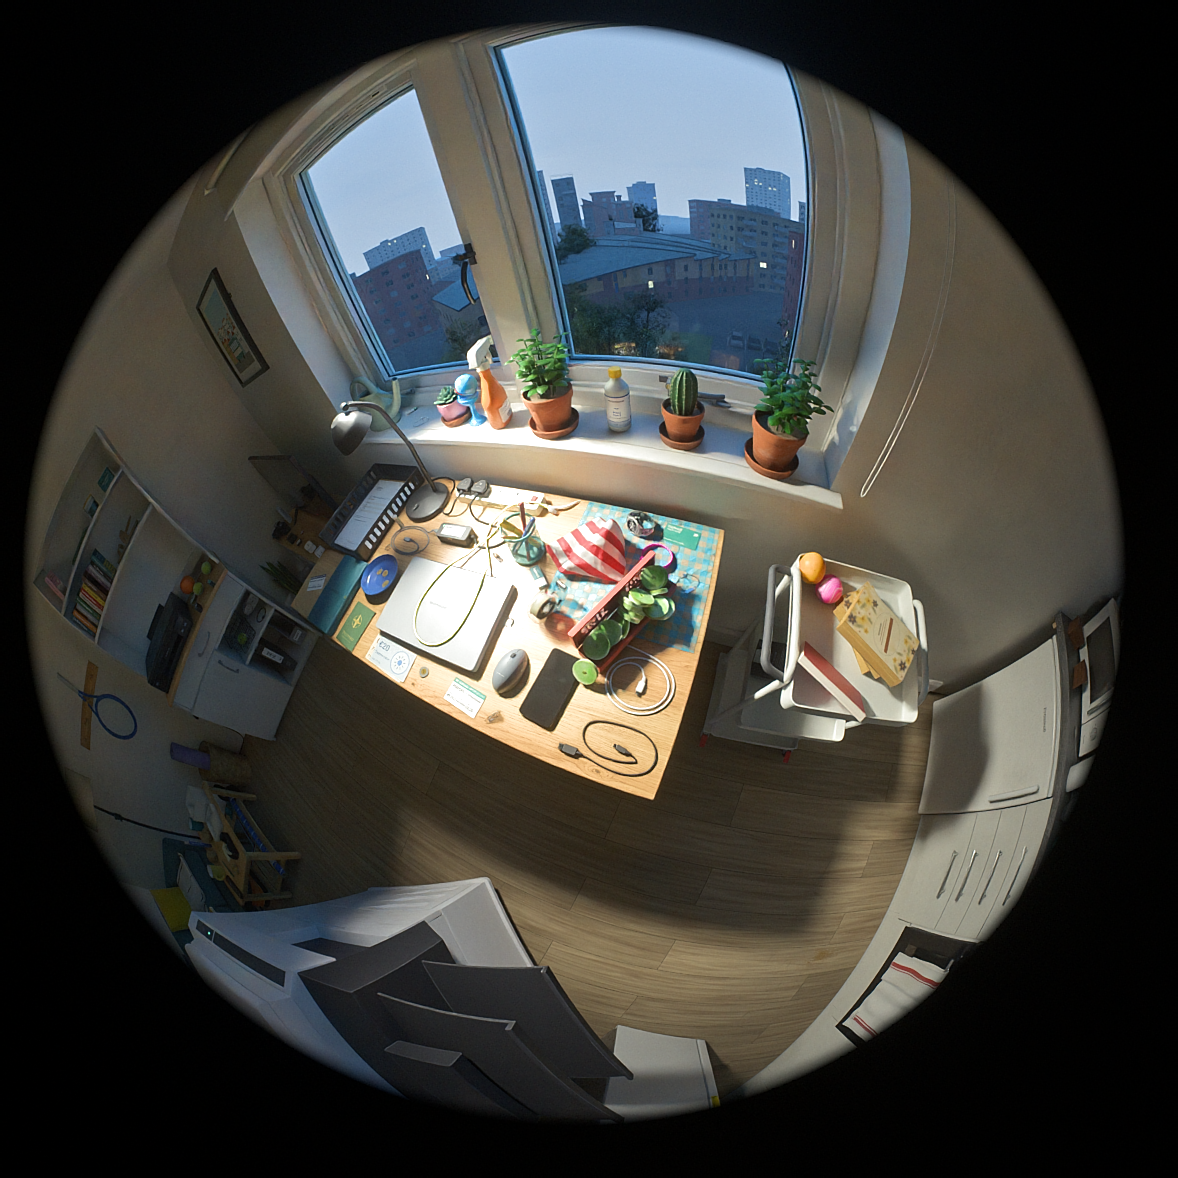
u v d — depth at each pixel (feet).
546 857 3.276
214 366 2.686
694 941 2.290
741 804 3.245
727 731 3.537
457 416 2.751
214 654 3.217
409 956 0.954
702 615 2.175
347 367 2.963
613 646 2.134
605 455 2.283
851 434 1.485
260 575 4.963
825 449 1.957
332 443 3.773
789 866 2.598
